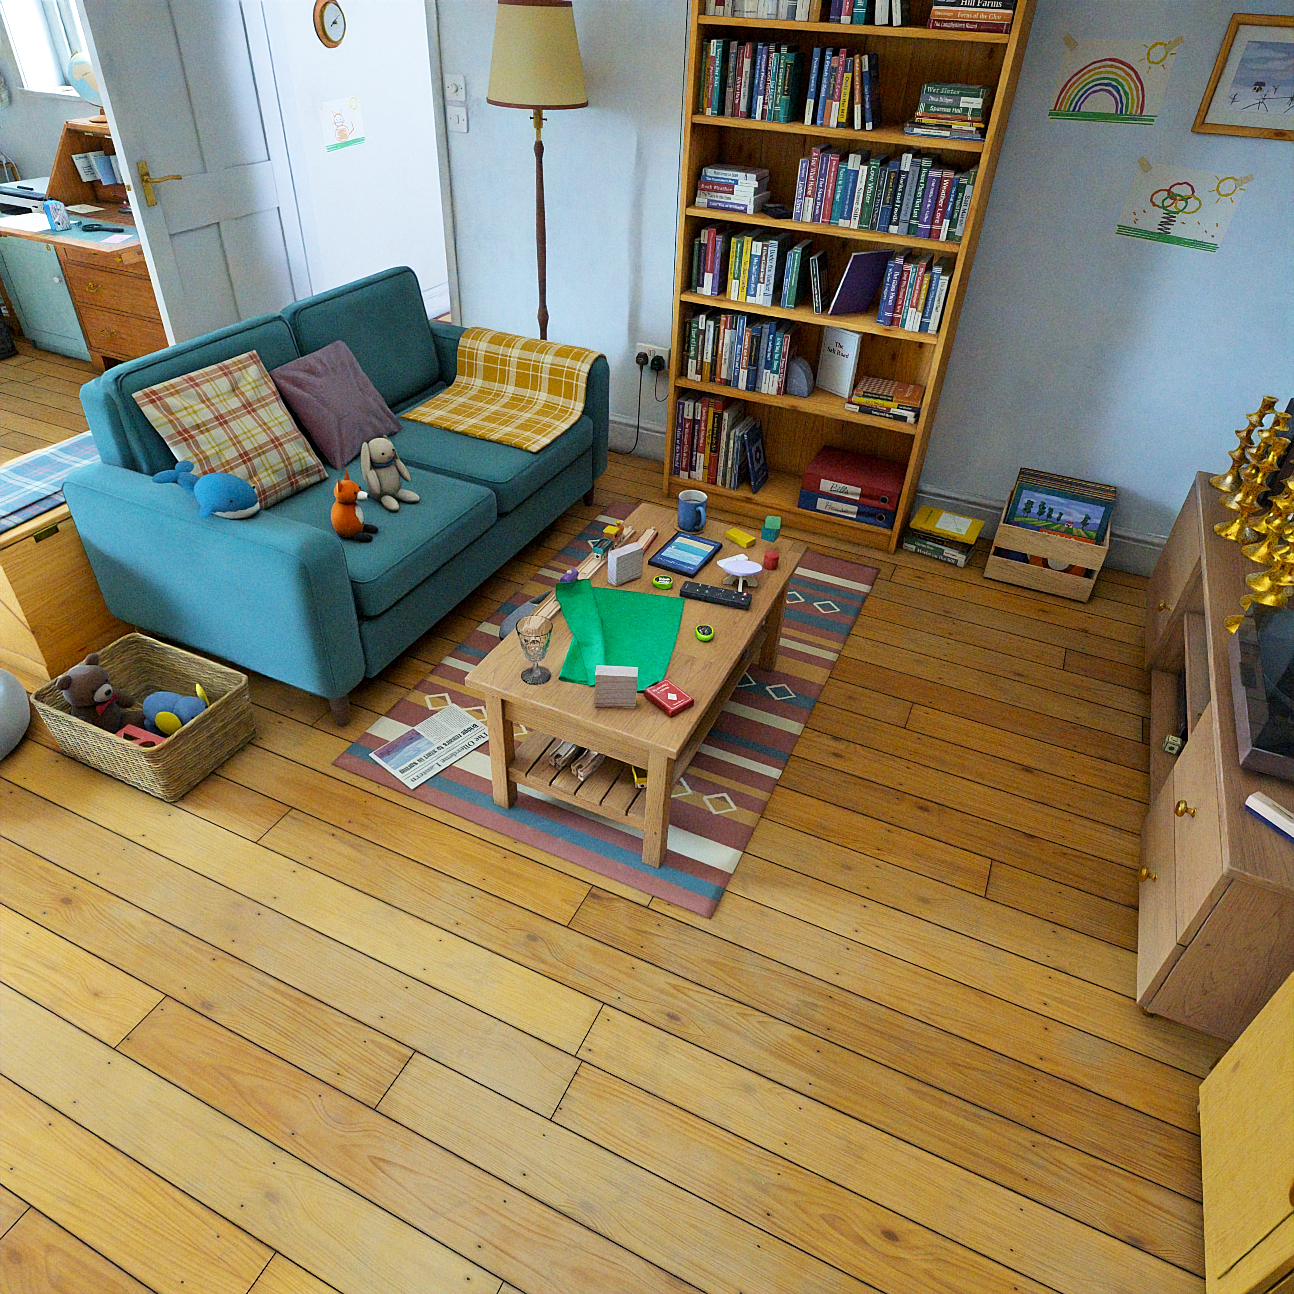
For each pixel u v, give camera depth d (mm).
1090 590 3109
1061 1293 1482
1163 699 2483
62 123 4392
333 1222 1524
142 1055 1742
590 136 3340
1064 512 3154
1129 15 2525
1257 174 2589
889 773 2437
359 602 2354
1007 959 1985
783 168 3086
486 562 2869
